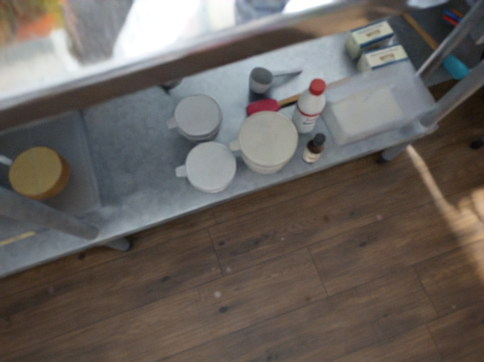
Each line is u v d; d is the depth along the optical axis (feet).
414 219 3.796
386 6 0.978
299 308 3.500
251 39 0.912
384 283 3.579
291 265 3.638
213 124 2.771
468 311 3.491
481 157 4.033
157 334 3.423
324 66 3.275
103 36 0.870
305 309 3.497
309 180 3.943
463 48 3.756
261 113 2.725
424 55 3.728
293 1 0.906
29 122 0.917
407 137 3.039
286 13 0.895
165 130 3.059
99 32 0.875
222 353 3.368
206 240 3.723
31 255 2.707
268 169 2.668
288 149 2.628
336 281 3.585
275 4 0.903
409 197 3.877
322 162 2.959
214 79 3.230
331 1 0.908
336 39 3.376
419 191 3.900
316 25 0.950
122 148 3.003
